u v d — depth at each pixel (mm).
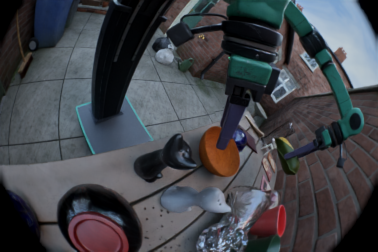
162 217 131
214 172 196
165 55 1684
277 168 588
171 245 100
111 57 308
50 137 405
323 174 214
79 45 895
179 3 2261
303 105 1613
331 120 443
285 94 4316
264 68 84
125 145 606
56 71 591
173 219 137
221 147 181
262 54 85
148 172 134
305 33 187
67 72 691
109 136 568
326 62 164
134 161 164
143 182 153
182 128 1315
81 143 583
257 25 68
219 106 2219
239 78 98
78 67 804
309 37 181
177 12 2339
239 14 72
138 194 136
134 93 1150
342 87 124
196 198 113
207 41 1895
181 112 1453
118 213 72
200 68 2082
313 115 847
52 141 409
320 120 618
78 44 887
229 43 97
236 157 262
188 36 108
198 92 2000
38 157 261
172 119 1297
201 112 1724
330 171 185
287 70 4042
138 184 146
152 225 113
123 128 654
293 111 1872
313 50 190
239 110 125
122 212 77
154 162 130
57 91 564
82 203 54
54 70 573
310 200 171
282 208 192
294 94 3965
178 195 135
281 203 283
